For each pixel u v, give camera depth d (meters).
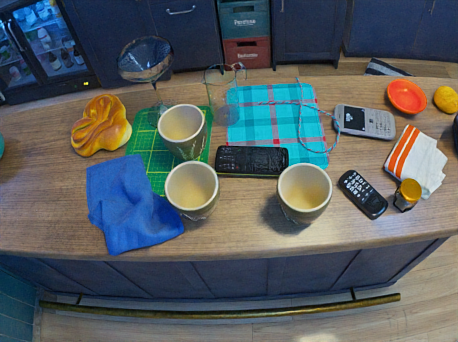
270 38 2.198
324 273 1.148
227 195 0.639
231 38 2.049
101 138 0.698
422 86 0.724
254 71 2.263
